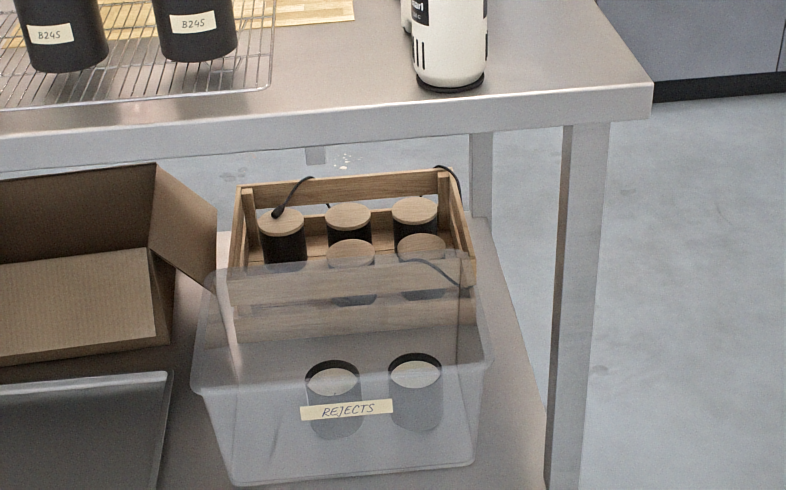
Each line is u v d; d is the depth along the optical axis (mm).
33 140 903
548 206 2419
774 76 2835
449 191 1766
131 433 1422
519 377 1480
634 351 1950
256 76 934
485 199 1838
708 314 2034
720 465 1689
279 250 1691
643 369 1904
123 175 1713
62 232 1759
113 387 1508
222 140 917
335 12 1113
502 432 1386
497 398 1445
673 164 2556
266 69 992
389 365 1389
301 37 1059
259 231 1808
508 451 1355
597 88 916
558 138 2710
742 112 2778
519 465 1333
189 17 939
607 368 1912
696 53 2700
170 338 1592
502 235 2323
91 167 2721
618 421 1791
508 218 2384
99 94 964
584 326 1119
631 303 2079
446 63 901
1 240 1750
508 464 1335
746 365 1897
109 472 1360
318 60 1004
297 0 1153
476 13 882
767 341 1952
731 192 2426
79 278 1469
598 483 1671
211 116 908
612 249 2249
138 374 1510
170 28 951
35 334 1455
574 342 1131
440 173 1758
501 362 1511
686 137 2674
